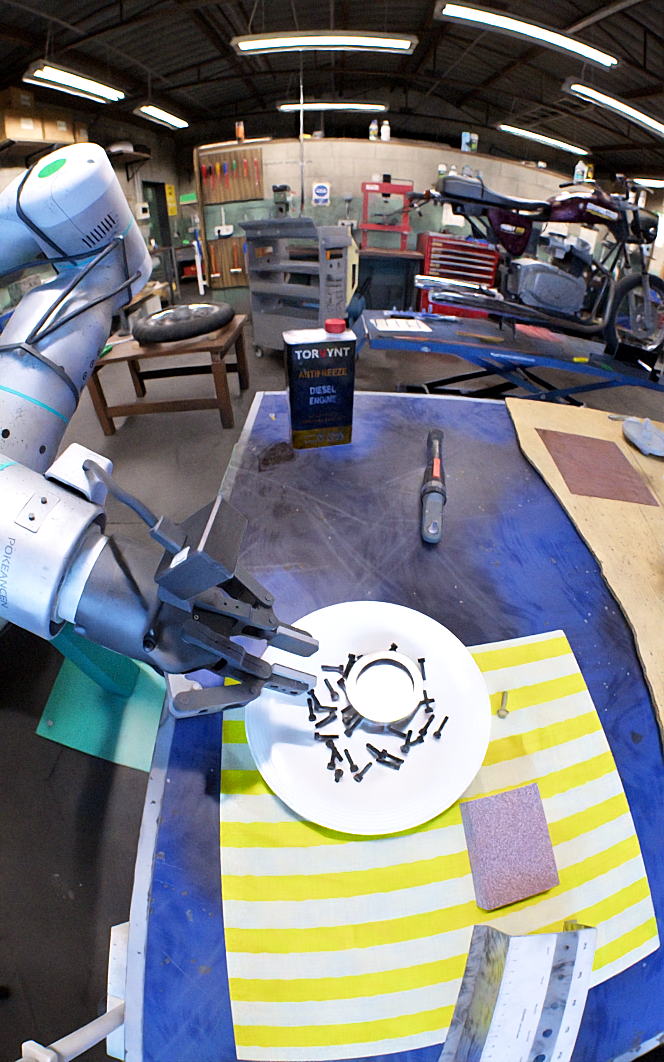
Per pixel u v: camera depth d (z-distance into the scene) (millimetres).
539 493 575
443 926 198
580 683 349
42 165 181
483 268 2754
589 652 375
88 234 241
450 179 1236
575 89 1201
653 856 201
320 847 254
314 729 324
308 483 585
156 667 221
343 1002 152
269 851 251
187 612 242
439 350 1695
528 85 2440
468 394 2166
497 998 119
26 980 331
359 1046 118
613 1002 101
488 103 3259
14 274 256
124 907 581
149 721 956
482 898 201
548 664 369
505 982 128
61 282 257
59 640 753
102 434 2092
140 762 867
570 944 139
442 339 1719
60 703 958
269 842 256
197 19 1224
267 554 485
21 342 226
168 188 4691
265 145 2313
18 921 461
